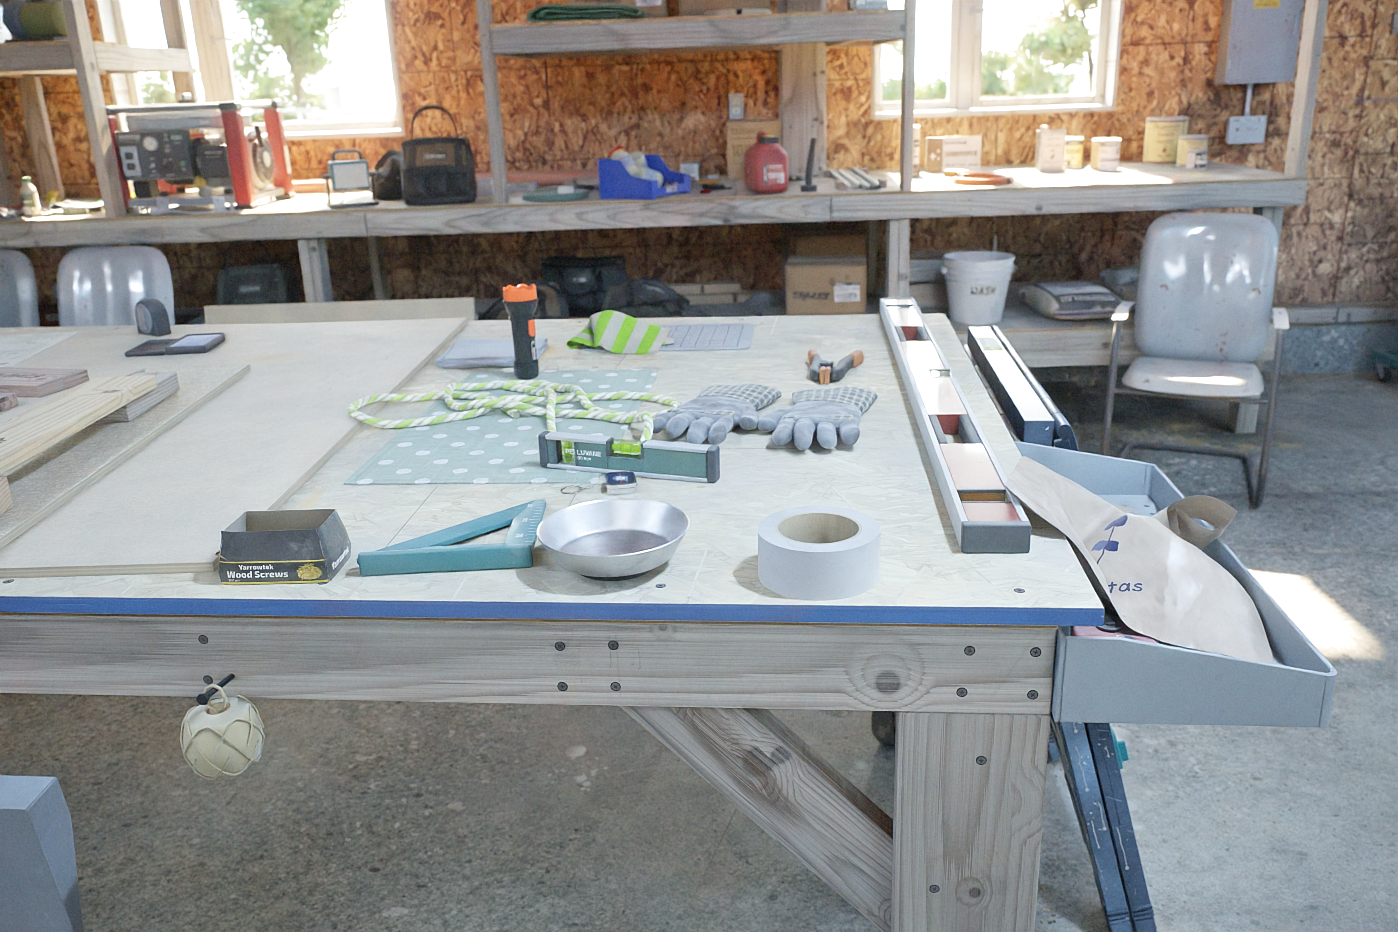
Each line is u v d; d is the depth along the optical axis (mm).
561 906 2029
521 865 2140
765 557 1036
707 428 1460
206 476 1372
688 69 5015
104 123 4177
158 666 1115
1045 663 1022
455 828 2254
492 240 5274
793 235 4891
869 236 5029
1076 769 1784
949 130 5080
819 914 1987
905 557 1099
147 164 4275
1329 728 2484
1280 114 5035
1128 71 4987
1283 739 2449
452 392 1707
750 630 1039
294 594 1066
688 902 2028
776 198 4164
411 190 4187
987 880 1103
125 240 4254
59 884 1149
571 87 5048
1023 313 4600
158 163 4273
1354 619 2961
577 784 2382
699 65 5009
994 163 5124
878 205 4166
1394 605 3029
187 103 4380
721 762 1133
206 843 2236
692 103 5062
